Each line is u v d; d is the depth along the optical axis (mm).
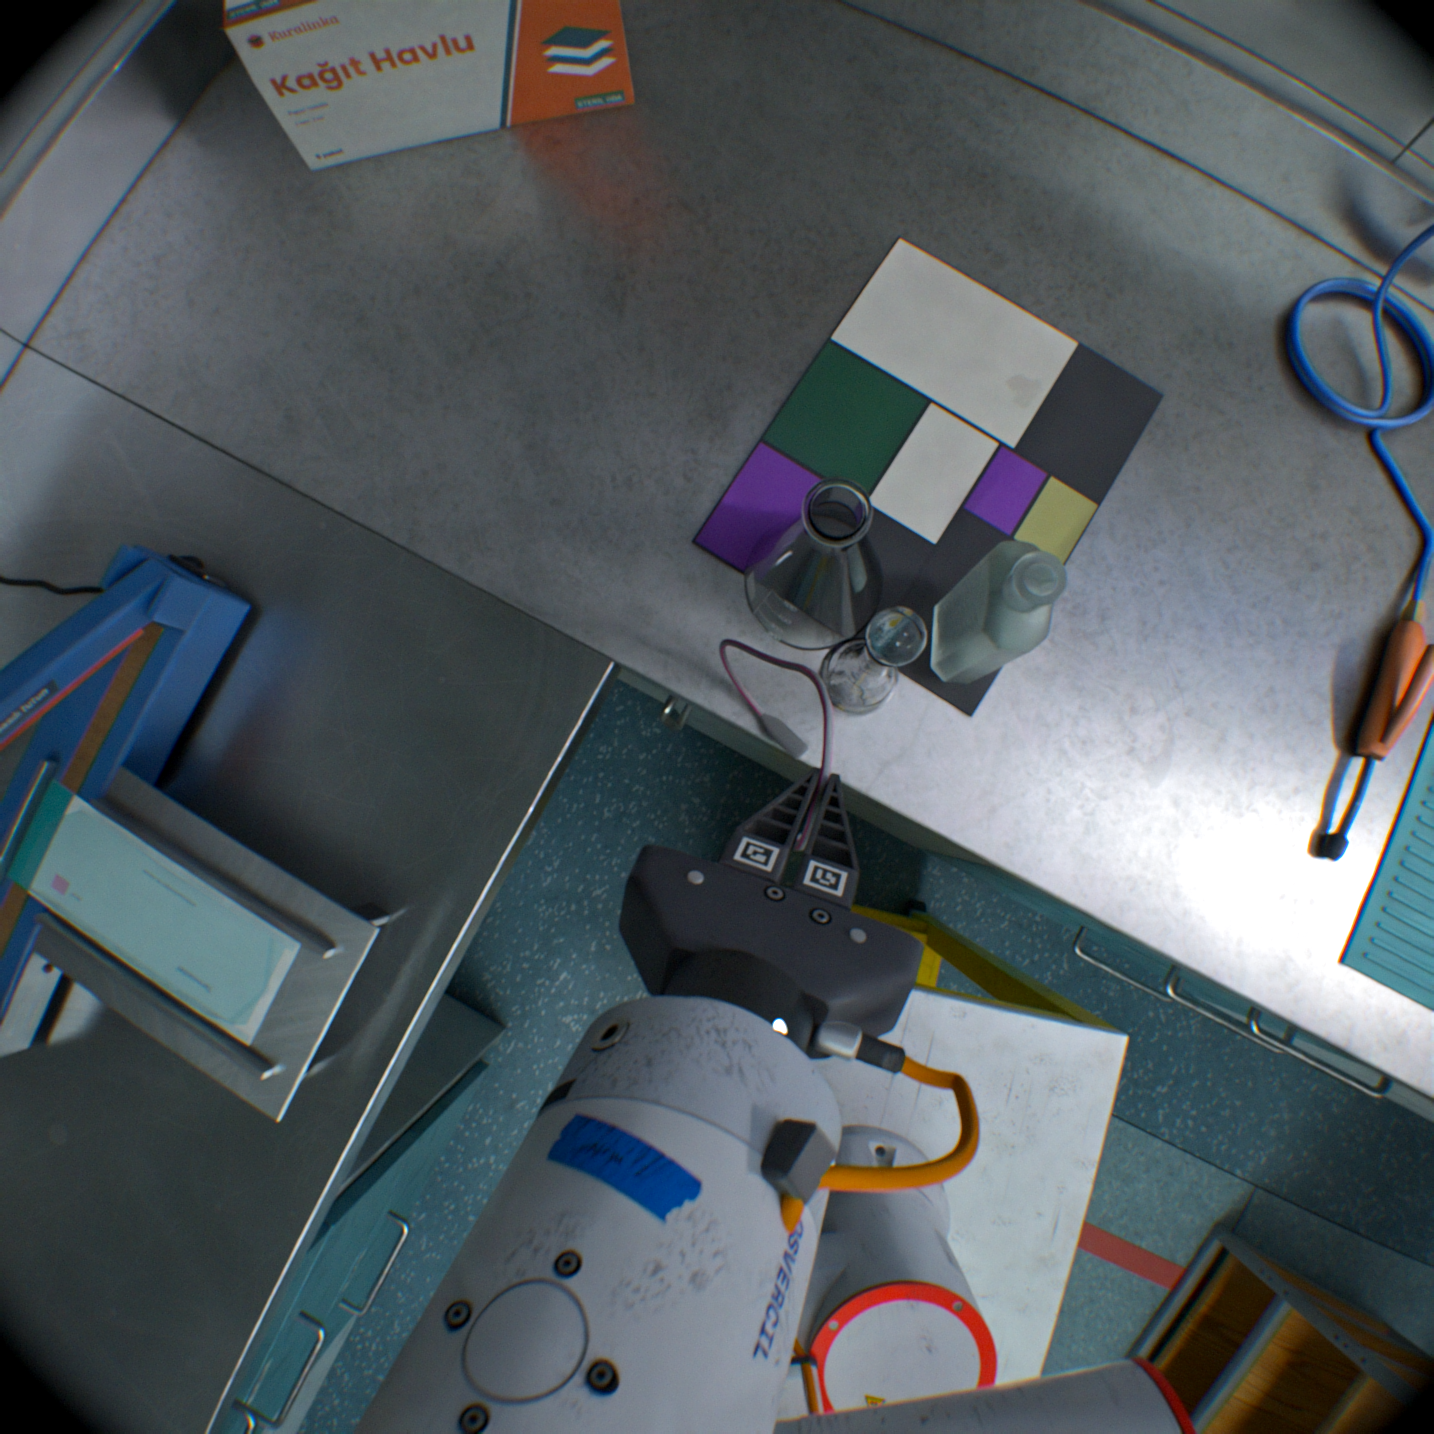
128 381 676
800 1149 183
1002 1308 662
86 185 650
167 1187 611
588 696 646
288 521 662
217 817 639
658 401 669
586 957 1509
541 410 669
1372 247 656
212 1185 611
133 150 674
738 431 666
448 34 586
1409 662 617
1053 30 633
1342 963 619
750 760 1541
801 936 278
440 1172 1473
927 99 695
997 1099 680
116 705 585
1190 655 646
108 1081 619
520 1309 146
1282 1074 1477
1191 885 629
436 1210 1466
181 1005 565
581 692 647
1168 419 665
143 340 680
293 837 638
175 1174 612
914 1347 462
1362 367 669
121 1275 603
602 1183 170
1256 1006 636
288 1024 563
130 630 553
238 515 663
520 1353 138
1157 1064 1482
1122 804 635
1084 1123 677
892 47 701
